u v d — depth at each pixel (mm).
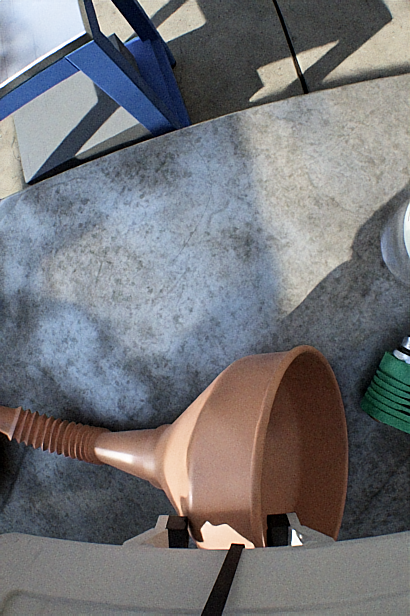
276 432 285
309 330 284
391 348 269
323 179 278
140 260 315
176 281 308
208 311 303
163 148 308
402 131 261
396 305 268
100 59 361
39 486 354
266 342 292
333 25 783
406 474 267
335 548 122
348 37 776
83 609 92
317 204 280
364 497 276
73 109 677
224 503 158
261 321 293
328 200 277
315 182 279
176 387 311
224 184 296
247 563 117
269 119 286
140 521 326
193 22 868
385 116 263
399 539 122
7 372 356
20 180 1007
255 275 293
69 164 702
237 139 292
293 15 805
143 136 699
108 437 294
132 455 263
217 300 301
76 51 335
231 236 296
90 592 98
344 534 280
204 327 304
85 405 334
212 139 297
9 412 294
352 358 277
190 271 305
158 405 316
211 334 303
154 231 312
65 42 318
